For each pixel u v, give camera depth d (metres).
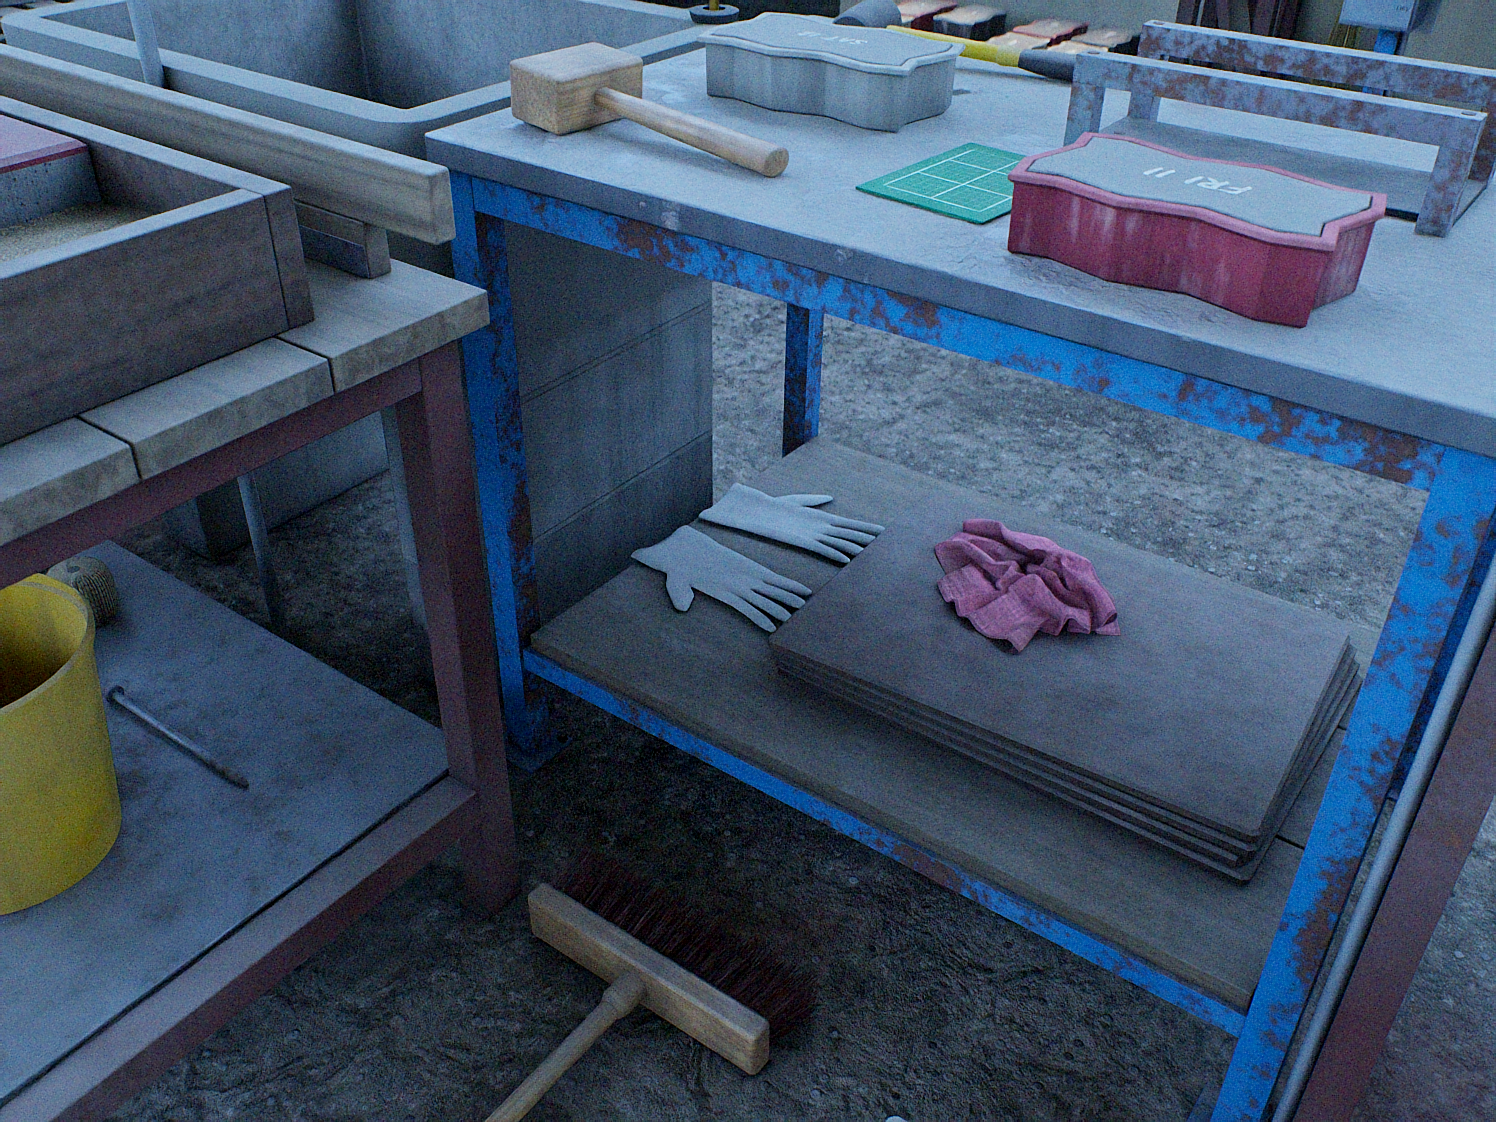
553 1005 1.427
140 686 1.548
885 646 1.524
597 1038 1.351
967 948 1.495
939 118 1.369
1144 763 1.366
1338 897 1.084
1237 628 1.558
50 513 0.886
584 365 1.746
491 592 1.622
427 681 1.876
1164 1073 1.365
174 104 1.216
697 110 1.385
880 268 1.063
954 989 1.449
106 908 1.274
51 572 1.612
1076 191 0.998
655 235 1.205
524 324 1.568
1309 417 0.921
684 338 1.906
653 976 1.374
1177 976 1.246
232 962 1.230
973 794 1.412
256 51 1.980
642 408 1.882
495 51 1.961
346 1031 1.398
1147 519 2.248
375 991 1.440
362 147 1.107
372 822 1.371
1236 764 1.366
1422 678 0.956
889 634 1.543
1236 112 1.397
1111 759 1.370
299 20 2.020
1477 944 1.506
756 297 3.014
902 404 2.587
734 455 2.416
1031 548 1.624
